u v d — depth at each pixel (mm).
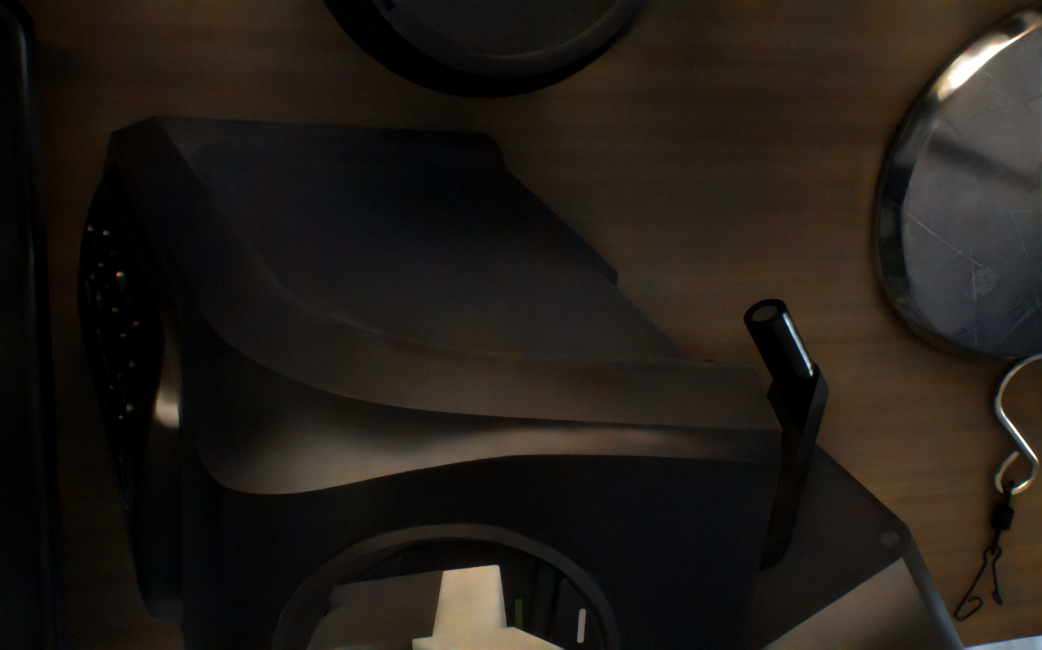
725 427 137
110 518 297
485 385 136
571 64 171
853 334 346
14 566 291
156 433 159
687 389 140
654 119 296
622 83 289
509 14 167
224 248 173
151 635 316
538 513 135
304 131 261
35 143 227
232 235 177
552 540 136
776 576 249
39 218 232
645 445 134
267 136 252
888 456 371
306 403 135
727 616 146
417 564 138
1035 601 424
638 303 318
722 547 141
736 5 290
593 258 199
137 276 188
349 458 133
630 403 137
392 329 154
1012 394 376
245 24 256
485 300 171
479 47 167
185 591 155
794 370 278
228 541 137
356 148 257
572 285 182
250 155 241
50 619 254
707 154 305
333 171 241
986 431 379
